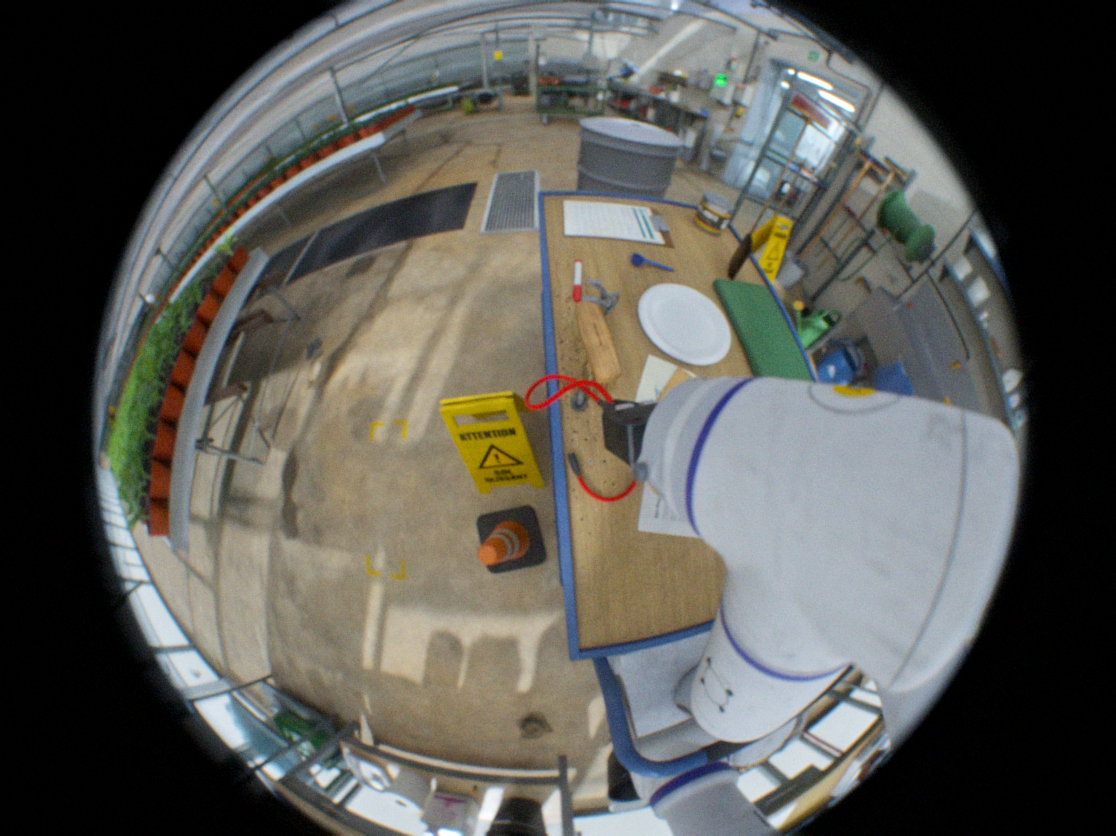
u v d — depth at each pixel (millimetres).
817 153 2471
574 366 508
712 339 540
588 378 501
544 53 2360
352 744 466
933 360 609
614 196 728
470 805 356
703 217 651
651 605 376
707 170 2622
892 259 755
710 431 113
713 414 116
